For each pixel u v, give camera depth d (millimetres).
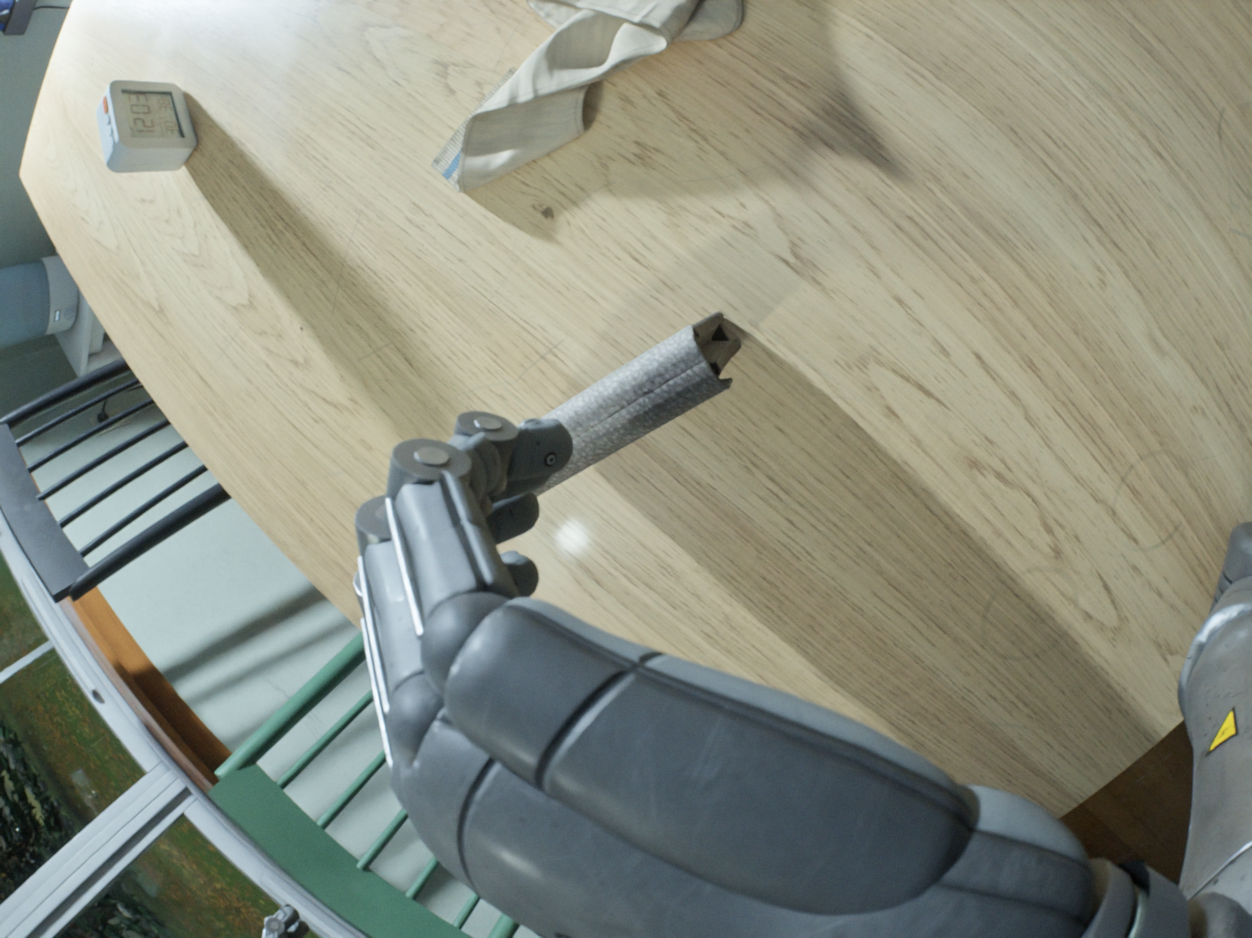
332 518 444
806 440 321
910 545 321
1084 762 324
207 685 951
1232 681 130
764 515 341
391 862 926
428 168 332
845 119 261
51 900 429
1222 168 188
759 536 346
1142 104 198
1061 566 295
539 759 70
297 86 337
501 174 313
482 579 89
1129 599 285
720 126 281
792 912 61
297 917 343
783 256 294
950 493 305
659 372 227
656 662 78
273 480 454
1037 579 302
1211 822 87
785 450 326
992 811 64
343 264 370
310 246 373
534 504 193
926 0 223
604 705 71
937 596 325
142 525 1080
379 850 577
